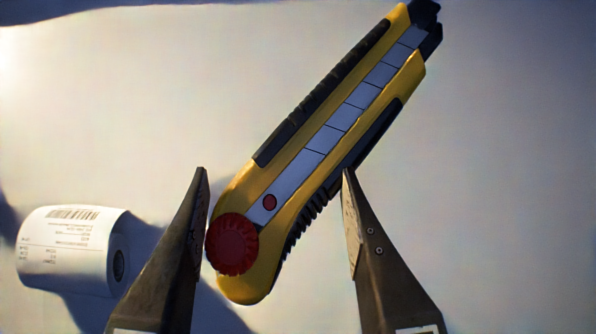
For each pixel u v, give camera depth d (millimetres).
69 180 254
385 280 111
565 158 277
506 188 267
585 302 240
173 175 260
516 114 286
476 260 250
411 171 268
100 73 281
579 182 271
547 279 246
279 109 278
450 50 300
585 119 289
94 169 258
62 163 258
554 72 302
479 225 258
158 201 254
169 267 112
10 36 290
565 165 275
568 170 273
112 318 95
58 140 263
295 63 289
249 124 273
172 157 264
